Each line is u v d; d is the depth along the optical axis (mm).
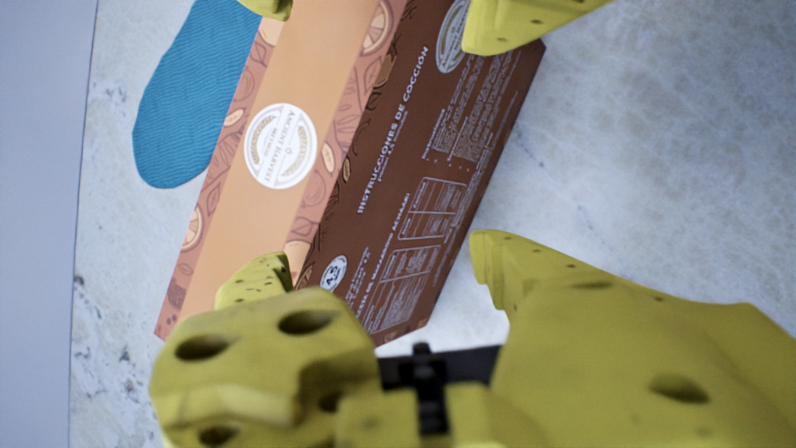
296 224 146
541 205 248
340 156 141
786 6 209
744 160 216
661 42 228
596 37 239
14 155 318
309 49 145
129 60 344
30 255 334
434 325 268
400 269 207
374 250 180
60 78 339
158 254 334
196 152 318
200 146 317
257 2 100
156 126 330
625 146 235
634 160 233
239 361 53
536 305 57
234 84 308
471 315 261
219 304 103
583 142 241
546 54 247
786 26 209
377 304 202
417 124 168
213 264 157
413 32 143
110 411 352
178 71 324
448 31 159
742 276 217
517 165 252
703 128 222
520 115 252
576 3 77
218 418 50
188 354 58
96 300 356
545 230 248
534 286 96
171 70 326
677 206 227
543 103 248
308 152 145
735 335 61
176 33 329
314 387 53
